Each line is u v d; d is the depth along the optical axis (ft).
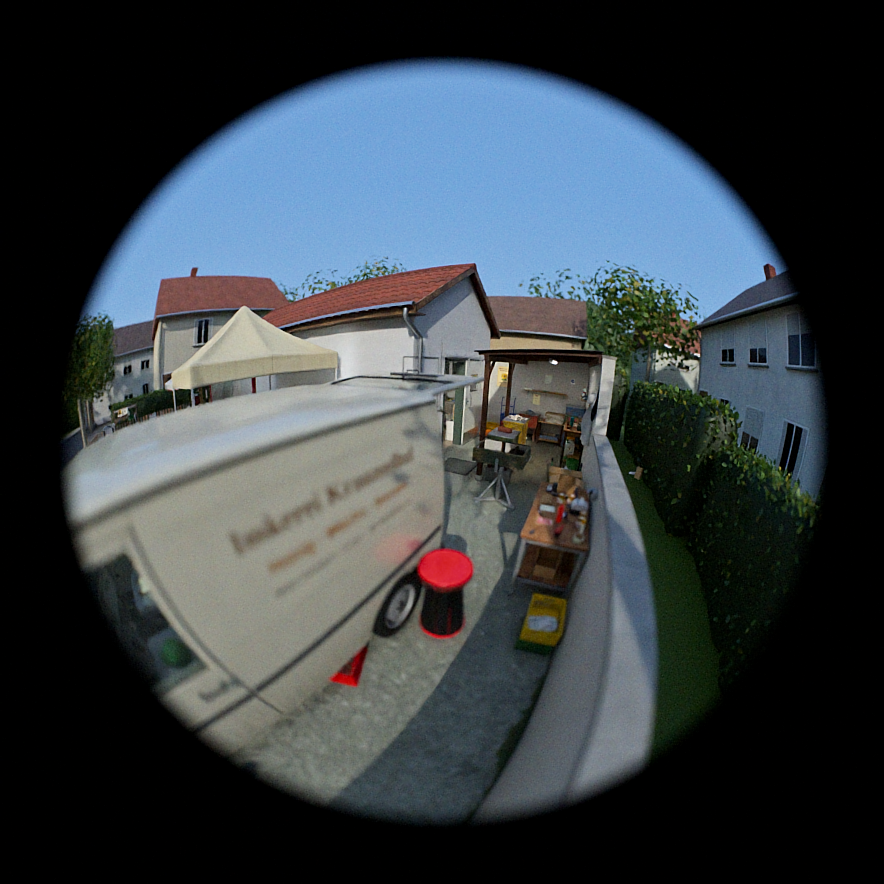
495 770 2.097
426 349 15.452
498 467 12.925
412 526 5.780
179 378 9.812
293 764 1.485
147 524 1.294
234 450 2.412
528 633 5.387
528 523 7.561
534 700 3.995
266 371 11.917
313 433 3.365
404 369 14.818
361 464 4.250
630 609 2.695
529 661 5.235
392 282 18.416
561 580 7.154
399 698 4.179
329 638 3.657
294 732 2.431
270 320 23.621
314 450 3.424
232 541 2.265
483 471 17.546
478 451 12.697
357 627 4.426
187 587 1.587
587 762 0.719
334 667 3.861
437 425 6.433
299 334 18.358
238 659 1.906
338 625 3.827
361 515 4.274
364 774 1.816
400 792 1.461
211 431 2.674
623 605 2.805
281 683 2.510
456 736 3.170
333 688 4.108
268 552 2.701
